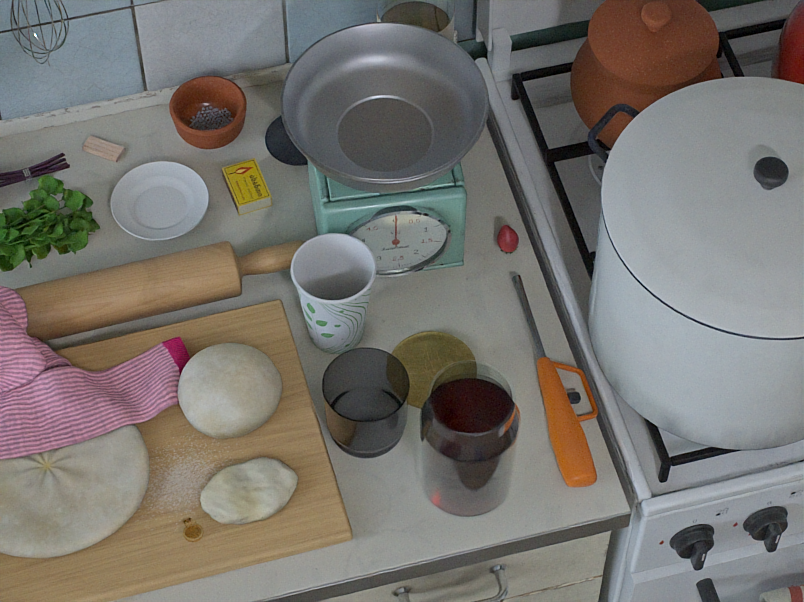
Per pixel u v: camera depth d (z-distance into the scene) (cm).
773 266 168.7
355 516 184.0
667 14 191.3
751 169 173.8
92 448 183.9
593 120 197.2
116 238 201.5
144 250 200.7
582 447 185.9
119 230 202.1
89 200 201.7
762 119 177.6
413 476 186.4
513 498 185.1
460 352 193.1
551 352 194.1
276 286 198.3
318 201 191.2
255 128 209.5
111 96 208.6
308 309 187.7
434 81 192.4
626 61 191.8
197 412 184.3
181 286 192.6
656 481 187.9
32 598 177.5
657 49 192.1
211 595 179.5
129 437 184.6
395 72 193.2
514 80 210.6
